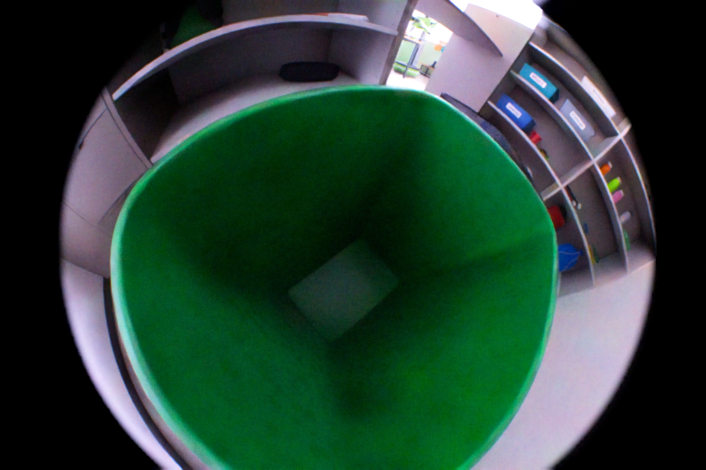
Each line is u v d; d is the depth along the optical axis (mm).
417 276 467
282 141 118
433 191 283
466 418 57
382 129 192
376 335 322
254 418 53
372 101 138
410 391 124
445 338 167
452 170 228
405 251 459
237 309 153
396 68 1881
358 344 337
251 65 408
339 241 482
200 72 255
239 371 83
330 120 132
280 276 365
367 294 542
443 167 238
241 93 372
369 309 525
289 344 219
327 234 373
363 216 451
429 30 896
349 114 138
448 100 441
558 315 571
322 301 506
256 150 107
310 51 486
